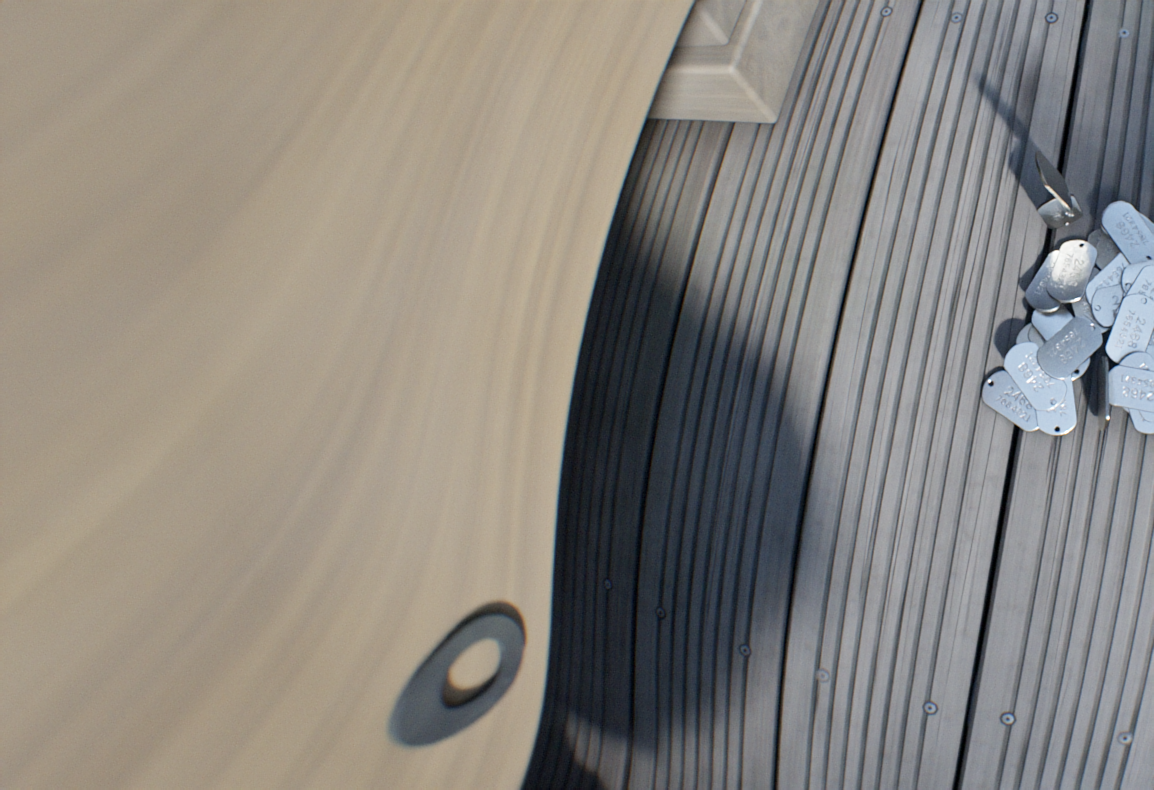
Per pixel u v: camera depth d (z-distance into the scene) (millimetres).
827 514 502
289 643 131
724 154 596
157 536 113
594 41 220
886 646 472
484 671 176
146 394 109
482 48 163
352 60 126
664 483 518
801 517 515
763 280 557
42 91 99
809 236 564
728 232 572
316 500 130
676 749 450
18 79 98
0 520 103
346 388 133
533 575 203
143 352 108
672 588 493
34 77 99
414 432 152
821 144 586
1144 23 590
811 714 458
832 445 516
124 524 110
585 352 555
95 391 105
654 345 550
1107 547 480
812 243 562
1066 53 588
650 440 533
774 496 509
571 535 509
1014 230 549
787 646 477
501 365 192
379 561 144
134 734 118
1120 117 567
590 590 494
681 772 444
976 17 606
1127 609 466
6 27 97
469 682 170
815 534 499
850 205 568
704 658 475
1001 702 453
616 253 578
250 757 131
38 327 101
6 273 99
